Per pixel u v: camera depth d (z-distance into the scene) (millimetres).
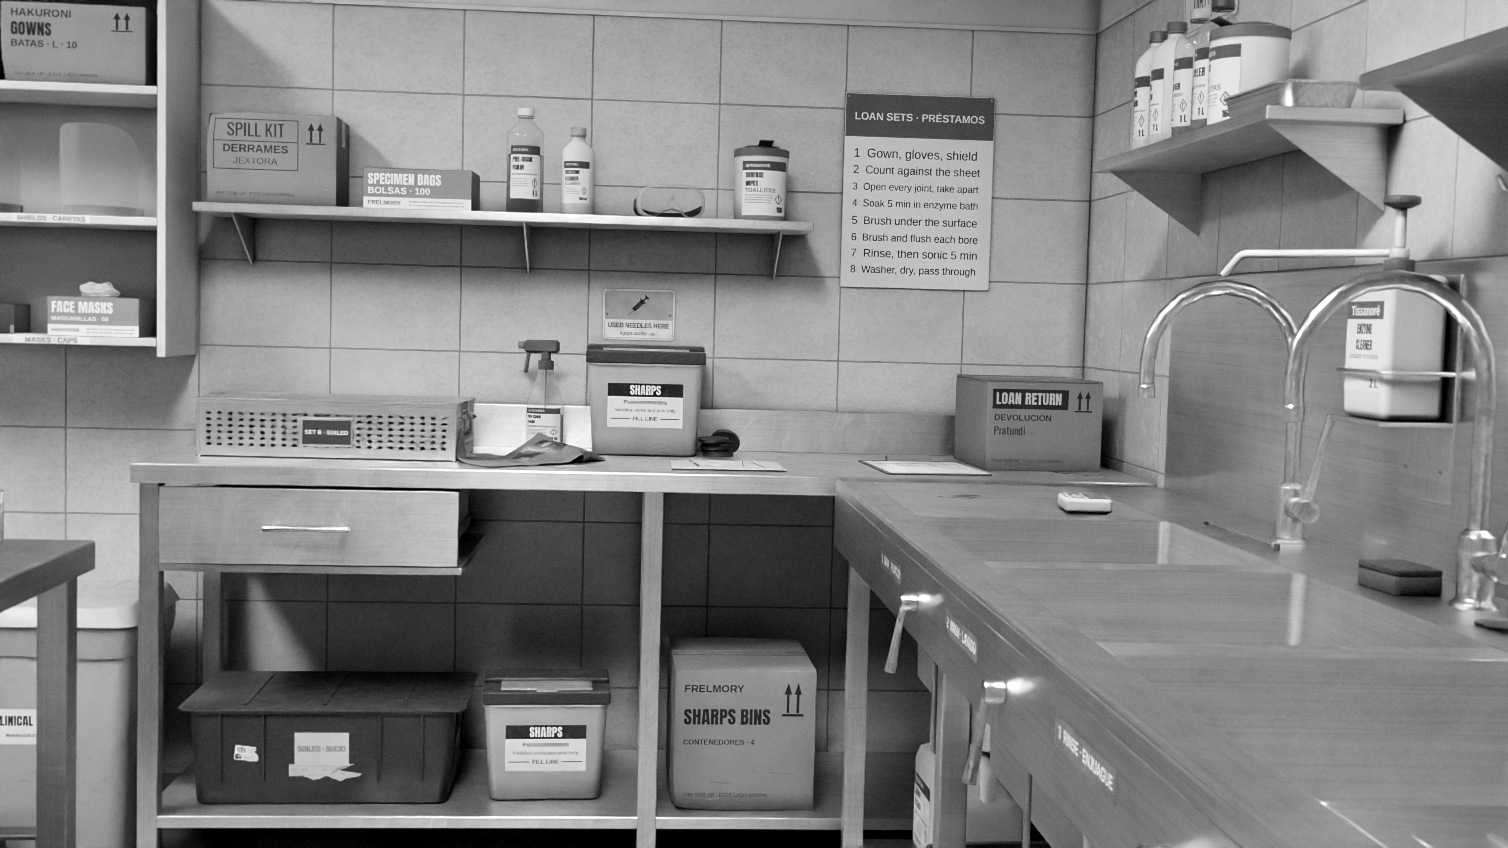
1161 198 3223
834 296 3989
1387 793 1663
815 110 3958
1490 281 2103
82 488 3893
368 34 3873
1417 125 2346
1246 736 1651
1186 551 2687
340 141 3737
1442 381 2191
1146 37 3605
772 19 3933
